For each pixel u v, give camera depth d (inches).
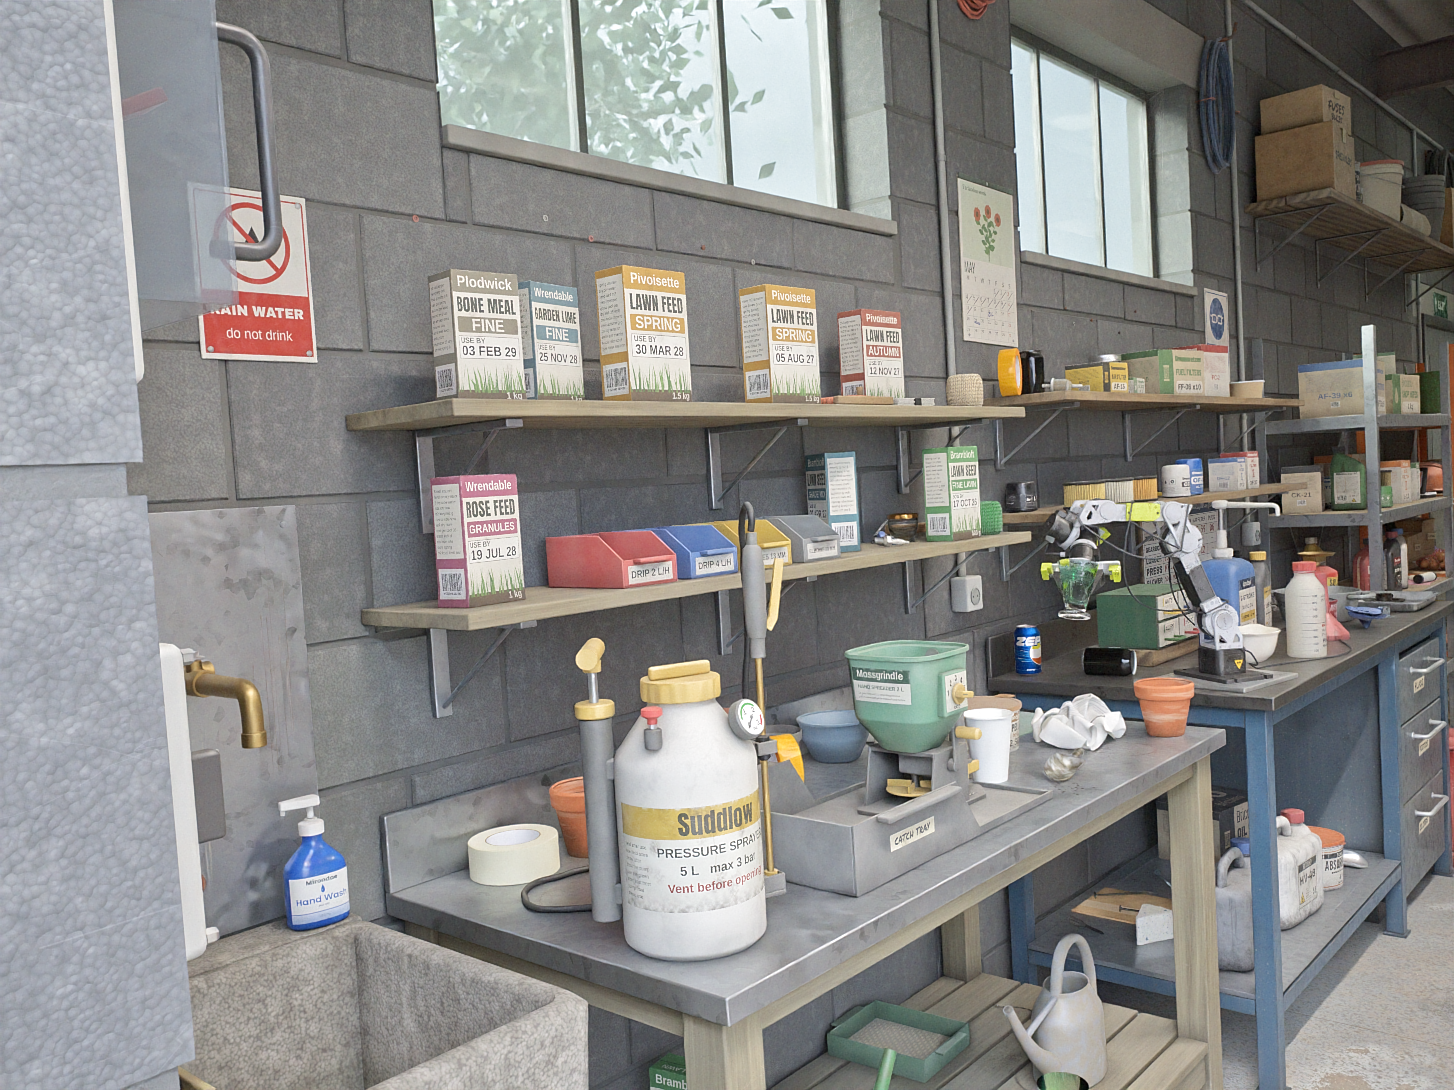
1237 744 148.17
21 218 14.60
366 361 67.28
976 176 117.61
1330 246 206.85
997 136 120.85
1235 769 148.57
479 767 72.75
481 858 67.53
